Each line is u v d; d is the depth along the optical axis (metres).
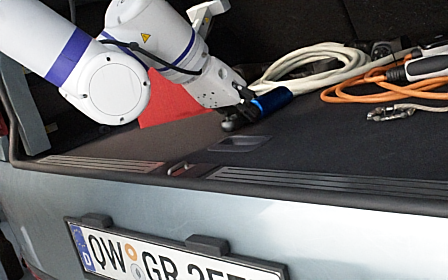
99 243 0.936
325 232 0.581
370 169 0.693
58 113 1.336
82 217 0.912
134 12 0.815
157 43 0.856
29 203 1.118
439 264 0.496
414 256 0.512
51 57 0.689
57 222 1.051
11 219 1.273
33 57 0.688
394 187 0.596
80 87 0.686
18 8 0.668
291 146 0.871
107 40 0.814
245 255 0.678
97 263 0.974
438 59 0.961
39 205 1.082
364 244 0.548
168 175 0.828
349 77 1.142
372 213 0.546
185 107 1.291
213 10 0.982
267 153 0.867
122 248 0.884
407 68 0.993
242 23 1.655
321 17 1.469
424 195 0.558
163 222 0.787
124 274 0.916
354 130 0.868
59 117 1.401
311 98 1.161
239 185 0.678
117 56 0.691
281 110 1.125
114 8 0.854
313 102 1.122
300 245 0.608
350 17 1.418
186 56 0.890
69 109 1.358
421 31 1.328
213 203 0.710
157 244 0.801
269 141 0.929
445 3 1.241
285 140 0.911
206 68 0.936
